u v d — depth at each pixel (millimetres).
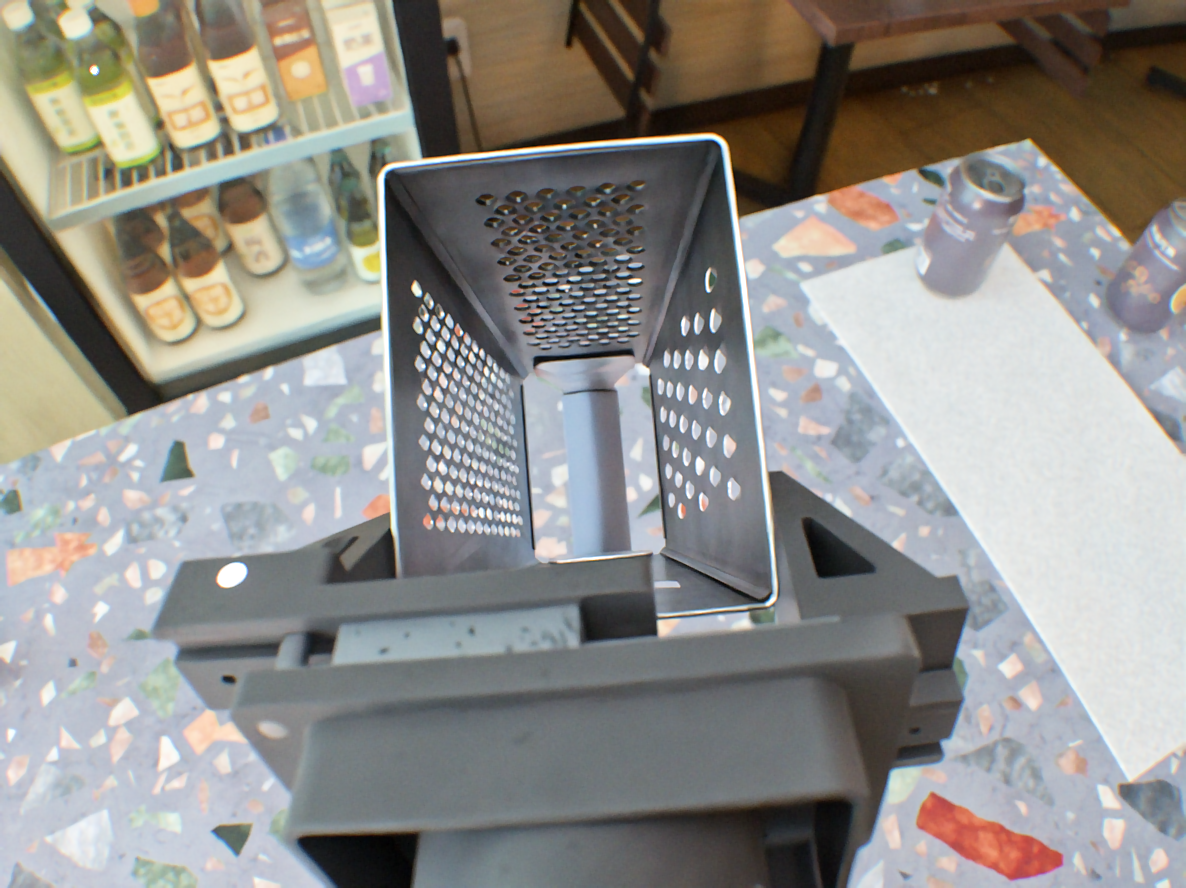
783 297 709
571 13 1493
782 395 657
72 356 1302
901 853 483
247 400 652
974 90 2179
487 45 1651
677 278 256
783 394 657
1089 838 483
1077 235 759
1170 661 539
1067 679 538
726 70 1930
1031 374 667
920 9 1062
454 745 118
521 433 334
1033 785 502
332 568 145
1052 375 666
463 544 229
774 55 1940
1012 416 645
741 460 194
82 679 534
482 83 1725
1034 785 502
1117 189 1986
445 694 120
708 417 229
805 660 117
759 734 113
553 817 108
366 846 140
